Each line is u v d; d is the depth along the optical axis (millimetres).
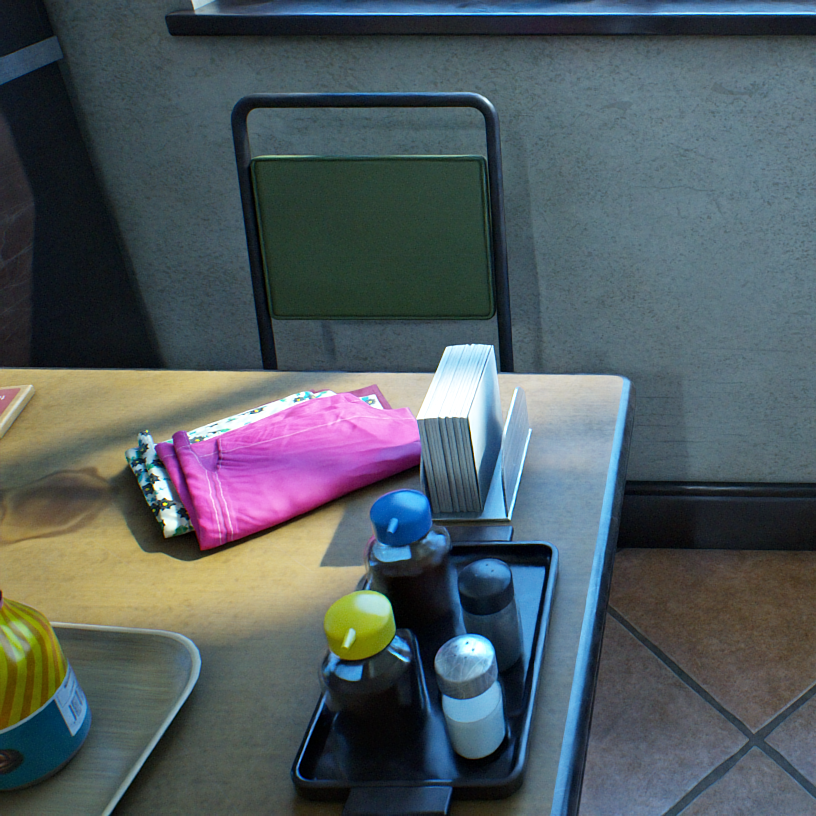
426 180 1253
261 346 1322
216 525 733
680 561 1736
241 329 1585
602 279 1518
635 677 1515
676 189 1439
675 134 1397
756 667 1530
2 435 865
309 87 1380
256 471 781
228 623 675
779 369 1590
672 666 1535
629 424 890
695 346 1573
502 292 1294
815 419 1637
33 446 855
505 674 629
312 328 1580
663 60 1345
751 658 1545
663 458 1688
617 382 936
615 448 846
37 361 1313
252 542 746
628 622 1615
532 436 861
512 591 607
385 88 1377
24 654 533
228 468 784
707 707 1466
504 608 612
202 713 611
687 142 1403
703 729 1432
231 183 1457
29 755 548
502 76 1363
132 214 1488
